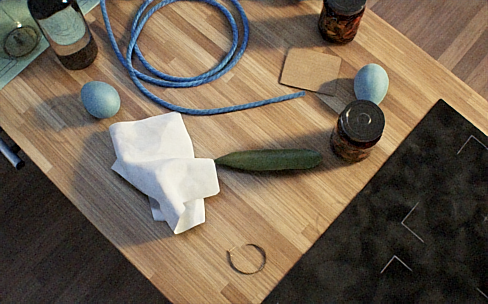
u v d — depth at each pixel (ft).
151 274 2.788
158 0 3.334
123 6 3.321
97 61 3.195
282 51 3.213
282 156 2.870
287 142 3.025
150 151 2.891
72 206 5.992
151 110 3.089
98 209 2.900
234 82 3.146
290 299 2.734
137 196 2.925
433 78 3.158
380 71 2.962
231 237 2.852
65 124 3.063
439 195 2.911
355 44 3.230
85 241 5.864
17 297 5.655
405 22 6.773
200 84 3.125
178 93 3.124
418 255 2.804
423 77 3.160
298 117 3.074
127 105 3.100
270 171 2.971
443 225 2.856
